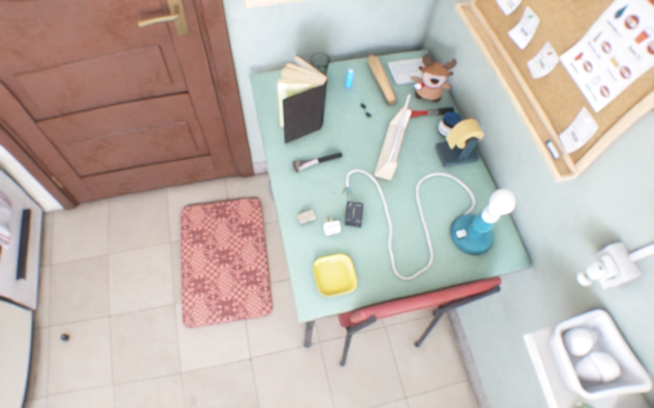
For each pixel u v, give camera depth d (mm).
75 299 1775
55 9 1094
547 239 1063
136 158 1800
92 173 1826
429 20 1481
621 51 722
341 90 1416
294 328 1758
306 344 1659
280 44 1429
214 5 1216
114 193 1987
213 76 1483
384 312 990
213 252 1892
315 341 1736
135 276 1841
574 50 819
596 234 877
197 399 1609
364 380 1668
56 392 1583
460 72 1347
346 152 1294
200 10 1234
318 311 1054
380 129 1342
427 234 1161
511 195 965
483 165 1288
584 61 803
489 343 1475
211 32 1300
